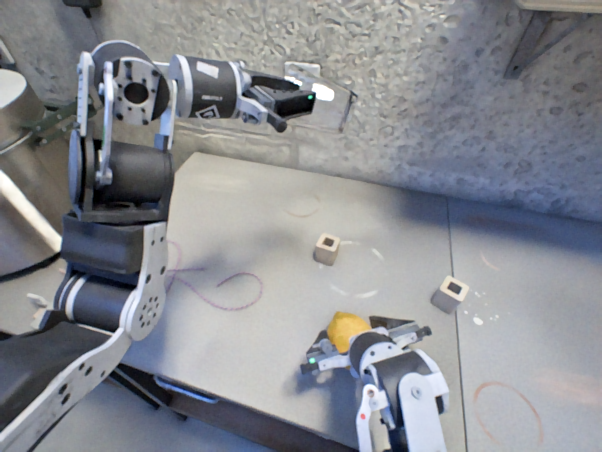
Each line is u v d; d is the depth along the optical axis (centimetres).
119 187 25.9
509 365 48.9
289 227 70.8
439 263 63.2
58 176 76.3
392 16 55.6
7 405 18.3
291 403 45.3
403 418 24.5
